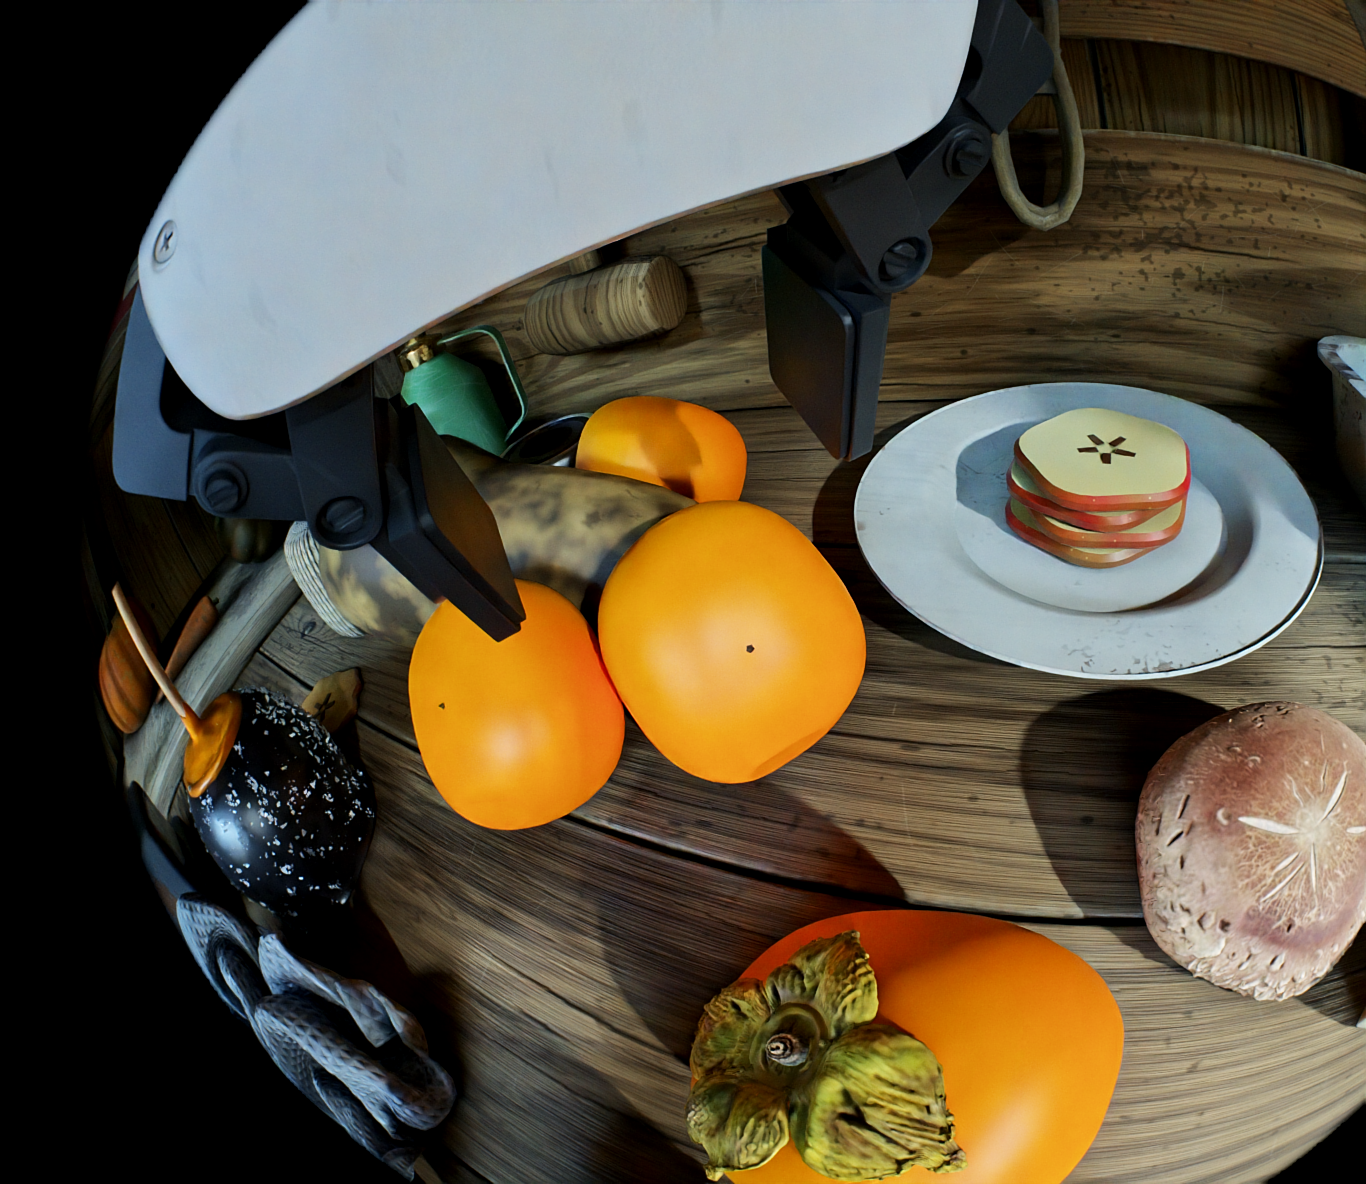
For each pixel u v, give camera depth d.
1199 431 0.241
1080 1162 0.066
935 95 0.057
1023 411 0.280
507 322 0.372
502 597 0.093
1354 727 0.131
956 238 0.272
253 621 0.306
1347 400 0.195
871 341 0.096
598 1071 0.100
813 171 0.059
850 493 0.279
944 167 0.082
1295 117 0.207
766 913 0.135
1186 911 0.095
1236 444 0.227
